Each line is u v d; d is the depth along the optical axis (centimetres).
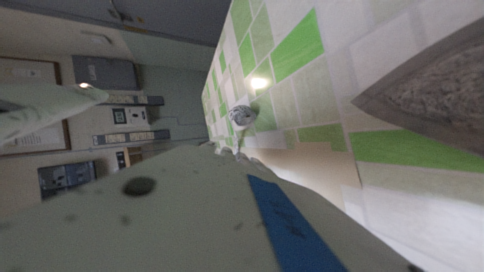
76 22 71.4
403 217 5.7
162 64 116.2
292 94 10.0
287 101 10.6
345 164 7.4
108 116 98.8
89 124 93.8
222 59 22.0
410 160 5.2
